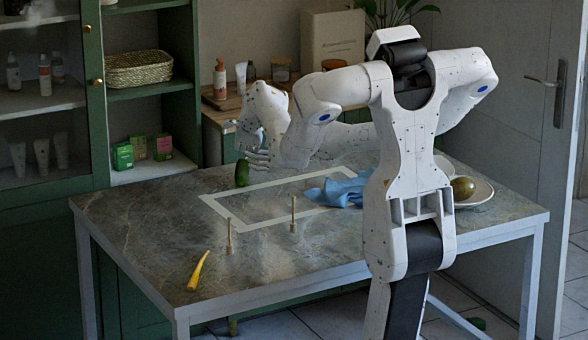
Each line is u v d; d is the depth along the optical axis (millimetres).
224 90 4191
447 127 3208
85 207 3614
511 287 4457
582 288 4731
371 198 3073
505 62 4238
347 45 4427
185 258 3298
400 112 2977
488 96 4364
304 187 3749
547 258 4233
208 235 3432
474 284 4670
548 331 4306
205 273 3216
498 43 4253
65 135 4064
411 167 3029
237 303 3133
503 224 3503
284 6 4457
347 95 2903
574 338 4377
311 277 3222
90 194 3703
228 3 4342
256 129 3474
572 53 3915
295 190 3728
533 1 4041
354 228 3473
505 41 4215
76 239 3730
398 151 3007
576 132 4023
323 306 4604
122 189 3738
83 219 3588
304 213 3569
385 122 2991
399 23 4462
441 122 3192
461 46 4454
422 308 3257
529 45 4103
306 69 4442
